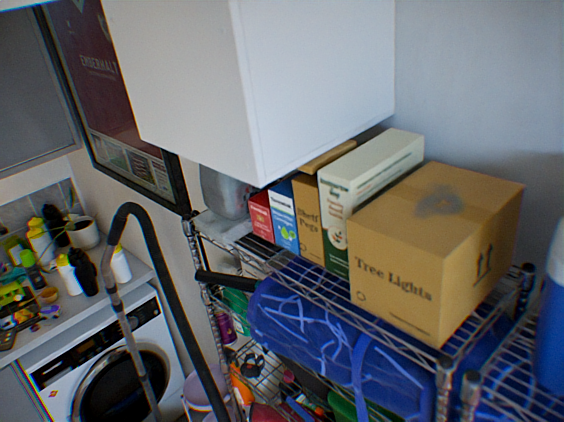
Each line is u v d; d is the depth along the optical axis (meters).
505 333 1.003
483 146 1.022
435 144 1.106
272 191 1.106
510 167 0.999
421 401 0.942
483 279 0.915
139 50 1.010
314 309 1.100
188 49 0.878
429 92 1.058
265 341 1.210
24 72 1.852
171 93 0.993
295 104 0.908
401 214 0.880
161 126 1.091
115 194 2.139
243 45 0.784
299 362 1.163
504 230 0.913
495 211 0.853
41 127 1.955
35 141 1.956
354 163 0.966
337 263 1.046
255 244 1.337
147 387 2.073
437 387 0.857
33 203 2.382
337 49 0.942
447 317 0.842
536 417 0.730
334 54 0.941
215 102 0.891
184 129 1.020
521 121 0.940
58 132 2.008
